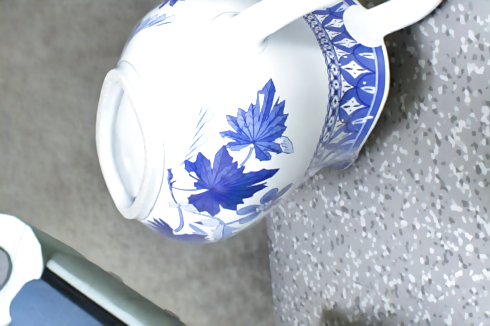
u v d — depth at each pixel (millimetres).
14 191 366
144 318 89
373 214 349
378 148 340
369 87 281
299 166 276
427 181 316
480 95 285
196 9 263
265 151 259
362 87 280
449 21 293
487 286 294
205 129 254
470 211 297
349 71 279
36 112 368
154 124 264
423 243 323
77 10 373
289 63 261
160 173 271
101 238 387
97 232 386
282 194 286
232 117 252
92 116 380
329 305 387
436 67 303
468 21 284
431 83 306
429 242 320
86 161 381
